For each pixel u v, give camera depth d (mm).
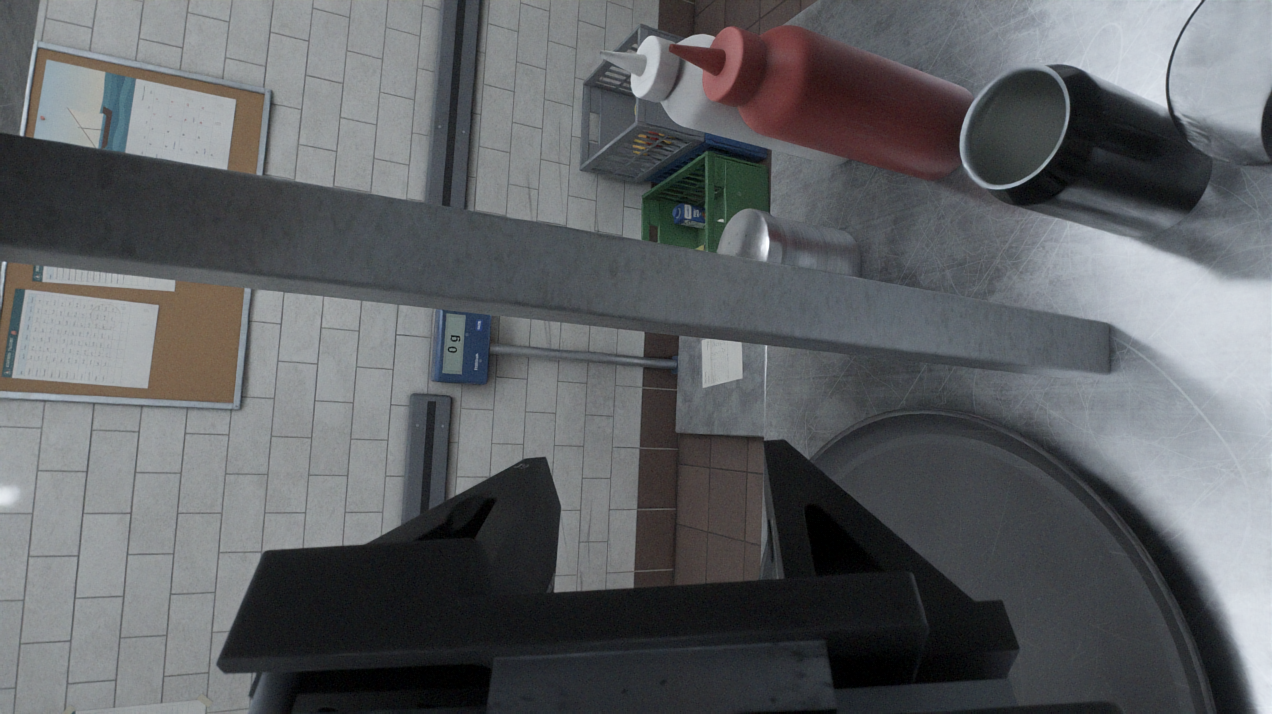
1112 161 331
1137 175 342
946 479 495
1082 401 423
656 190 2414
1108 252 416
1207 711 337
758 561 2131
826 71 436
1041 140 399
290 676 96
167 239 206
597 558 2403
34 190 192
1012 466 453
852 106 450
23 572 1719
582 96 2429
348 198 229
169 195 207
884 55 585
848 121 456
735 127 555
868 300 327
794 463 139
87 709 1757
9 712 1687
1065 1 451
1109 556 397
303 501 2014
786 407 656
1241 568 347
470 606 95
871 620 87
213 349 1930
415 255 238
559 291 260
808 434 628
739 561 2211
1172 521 375
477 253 247
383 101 2183
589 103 2430
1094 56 432
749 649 89
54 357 1768
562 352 2325
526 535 128
